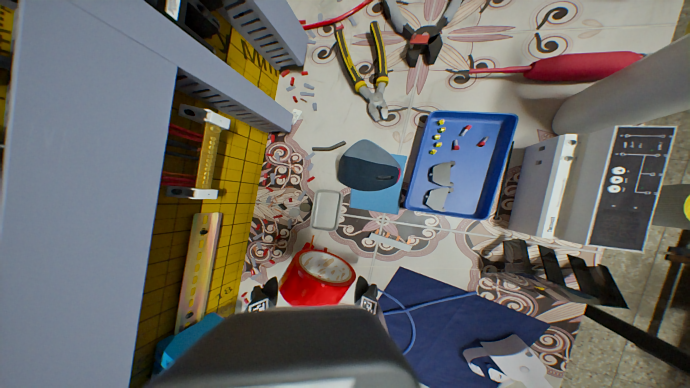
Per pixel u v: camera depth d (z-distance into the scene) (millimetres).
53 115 97
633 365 804
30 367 108
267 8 194
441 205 238
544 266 228
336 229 282
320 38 281
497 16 233
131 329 149
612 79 171
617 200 156
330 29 277
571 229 175
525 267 232
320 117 283
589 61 191
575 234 171
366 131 270
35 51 89
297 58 252
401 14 256
